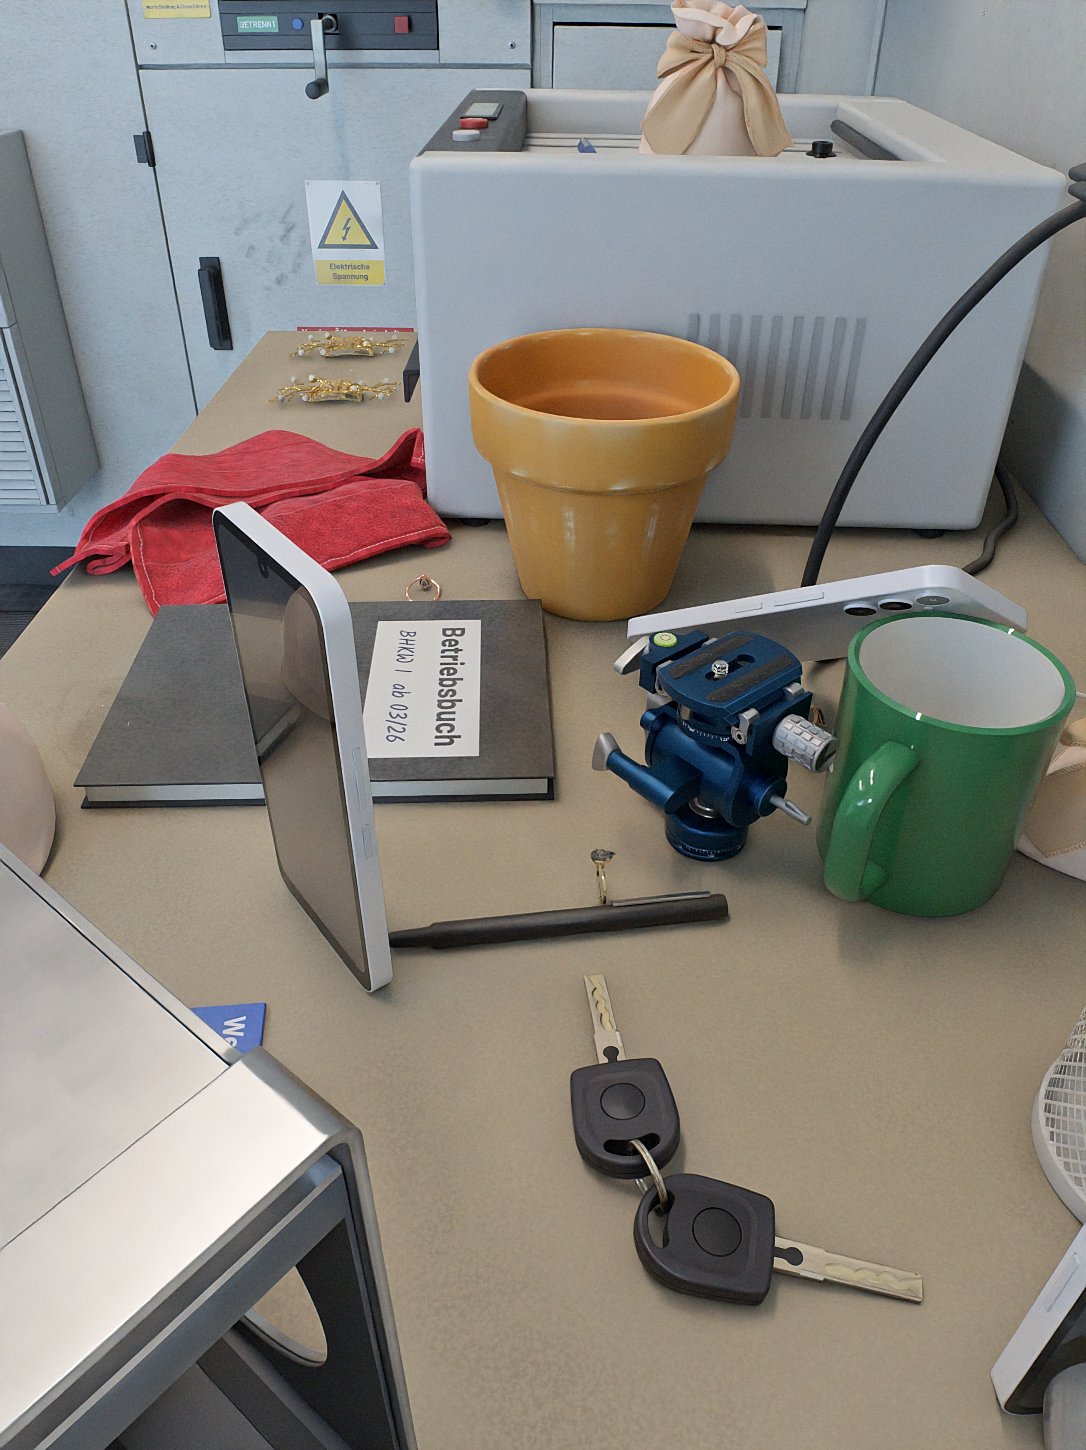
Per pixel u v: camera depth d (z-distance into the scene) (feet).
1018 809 1.271
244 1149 0.458
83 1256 0.418
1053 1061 1.197
